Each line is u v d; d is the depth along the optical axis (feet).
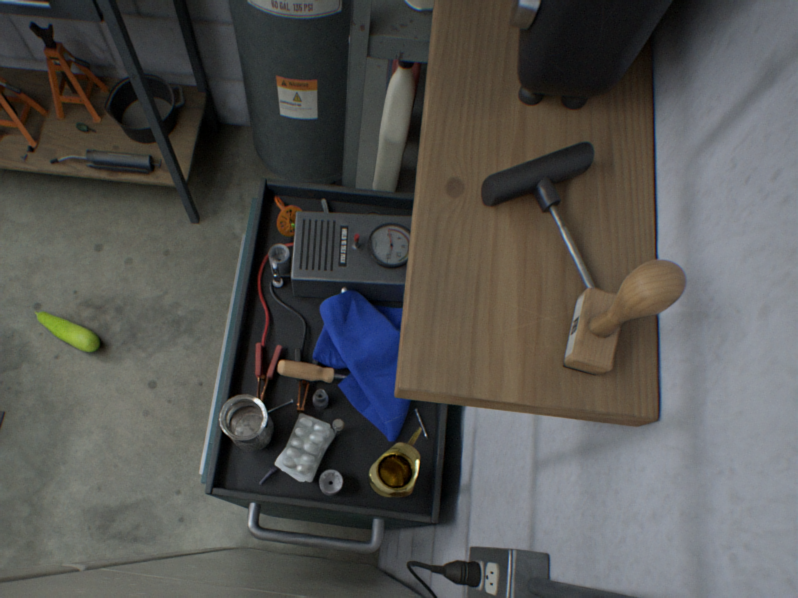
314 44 3.952
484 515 1.956
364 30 1.953
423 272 1.019
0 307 6.065
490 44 1.143
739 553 0.740
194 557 3.097
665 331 0.978
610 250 1.026
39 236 6.273
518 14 0.933
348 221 2.481
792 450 0.675
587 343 0.922
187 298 6.067
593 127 1.092
